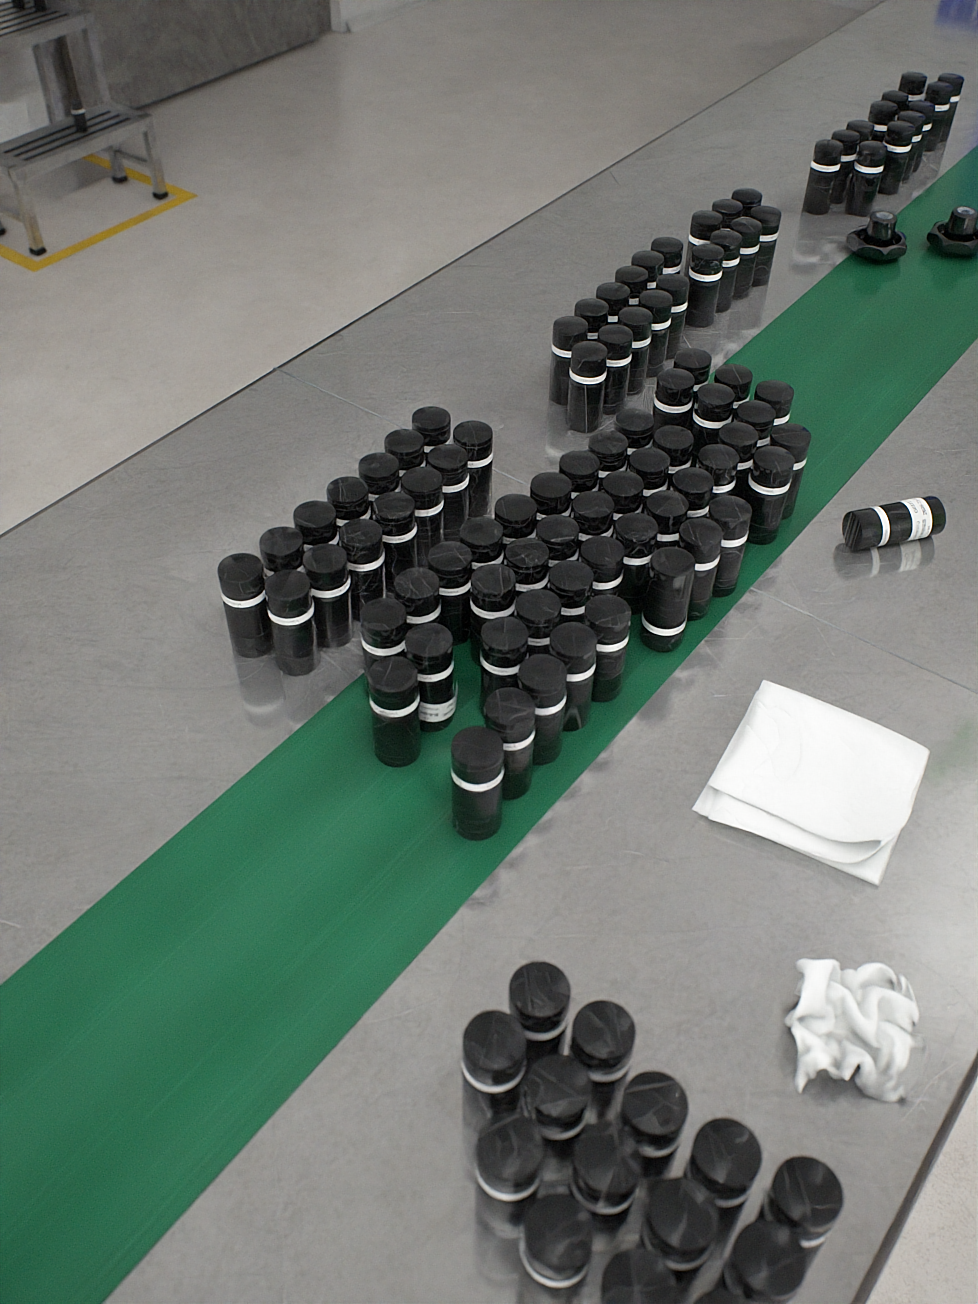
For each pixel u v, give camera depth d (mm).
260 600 786
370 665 762
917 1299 1287
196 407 2470
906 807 708
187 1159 577
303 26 3917
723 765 740
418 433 884
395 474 854
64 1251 547
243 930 666
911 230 1273
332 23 4067
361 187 3211
